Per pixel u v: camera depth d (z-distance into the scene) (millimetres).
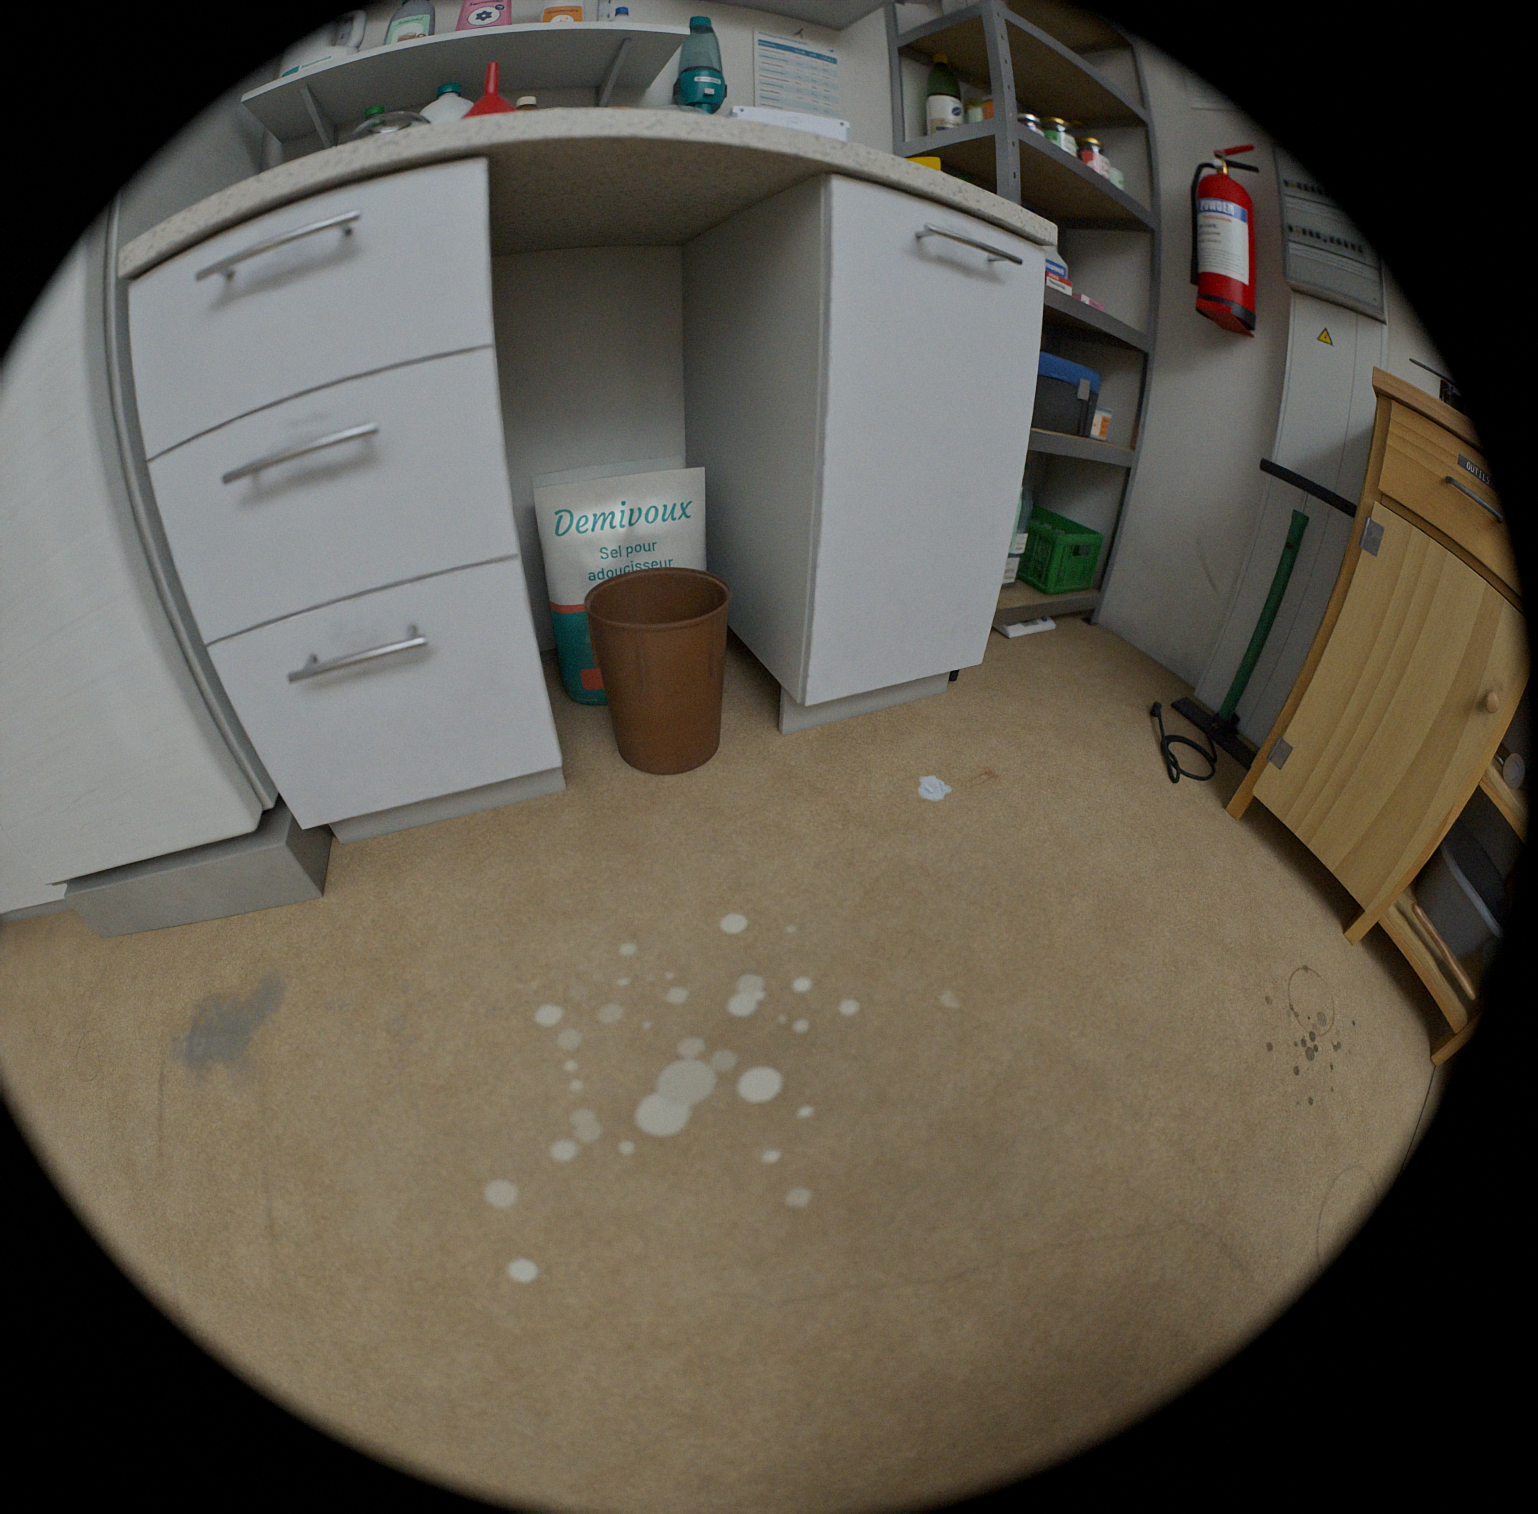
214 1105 360
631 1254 340
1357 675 442
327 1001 518
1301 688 563
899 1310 281
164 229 147
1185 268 657
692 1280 321
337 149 198
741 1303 301
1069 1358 186
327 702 538
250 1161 323
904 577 755
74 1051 304
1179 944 558
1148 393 927
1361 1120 228
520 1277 306
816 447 612
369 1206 331
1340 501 497
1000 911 644
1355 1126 228
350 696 548
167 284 198
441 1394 176
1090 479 1234
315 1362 152
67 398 167
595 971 594
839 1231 357
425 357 387
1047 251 816
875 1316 279
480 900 667
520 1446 144
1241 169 301
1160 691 1072
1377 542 353
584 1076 490
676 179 424
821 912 661
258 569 423
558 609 899
